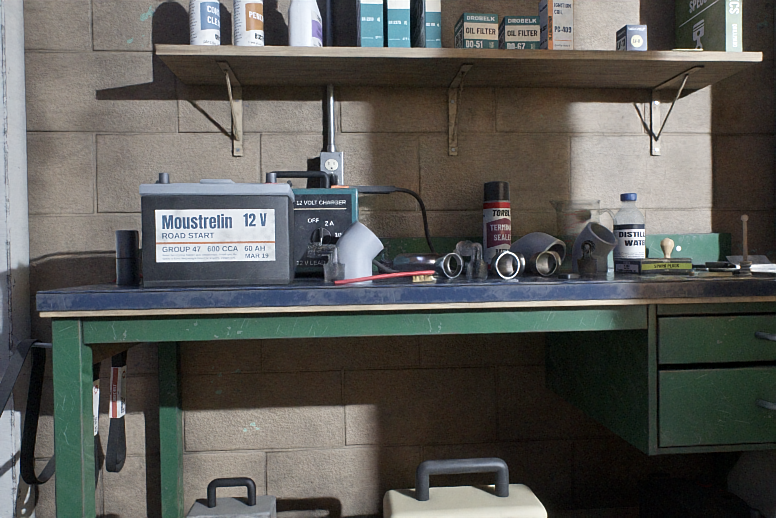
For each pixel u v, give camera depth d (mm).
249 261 979
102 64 1475
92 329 926
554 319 984
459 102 1451
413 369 1548
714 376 1006
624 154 1584
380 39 1314
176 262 965
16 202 1413
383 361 1541
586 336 1250
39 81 1464
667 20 1587
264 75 1416
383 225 1536
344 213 1263
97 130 1477
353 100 1525
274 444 1522
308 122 1517
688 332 1002
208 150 1498
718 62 1366
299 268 1257
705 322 1004
